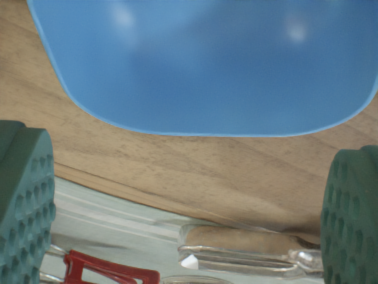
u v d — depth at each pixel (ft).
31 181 0.279
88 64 0.730
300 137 1.053
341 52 0.726
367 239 0.245
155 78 0.781
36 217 0.291
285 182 1.200
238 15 0.763
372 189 0.268
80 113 1.030
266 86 0.769
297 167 1.145
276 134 0.744
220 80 0.778
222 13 0.763
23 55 0.902
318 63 0.752
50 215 0.321
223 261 1.457
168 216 1.361
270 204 1.290
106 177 1.228
